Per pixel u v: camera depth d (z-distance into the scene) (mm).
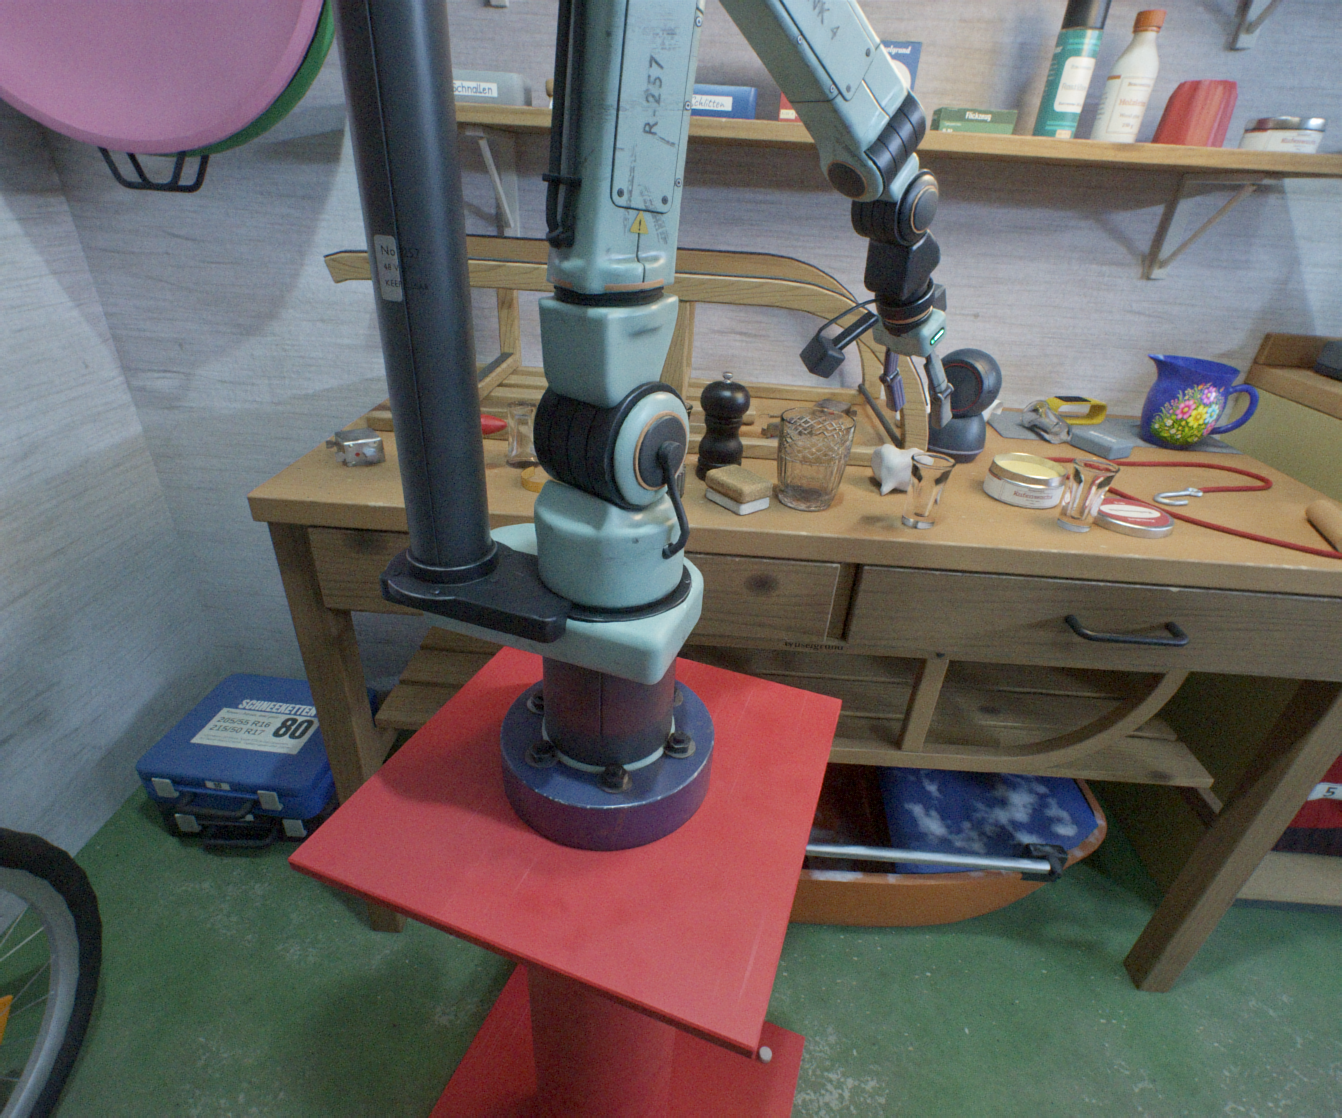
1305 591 752
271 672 1630
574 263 366
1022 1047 1061
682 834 531
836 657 1285
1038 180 1071
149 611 1396
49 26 932
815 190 1092
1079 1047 1065
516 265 832
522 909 471
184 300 1221
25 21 928
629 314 377
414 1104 956
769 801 564
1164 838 1314
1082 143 870
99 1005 1044
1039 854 1093
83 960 946
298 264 1183
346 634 894
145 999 1054
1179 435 1038
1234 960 1202
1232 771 1167
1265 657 798
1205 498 896
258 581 1506
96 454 1245
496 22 1007
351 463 835
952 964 1169
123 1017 1031
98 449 1248
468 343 406
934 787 1237
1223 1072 1045
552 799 498
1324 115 1014
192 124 948
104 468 1264
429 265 371
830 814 1409
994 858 1078
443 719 626
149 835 1304
